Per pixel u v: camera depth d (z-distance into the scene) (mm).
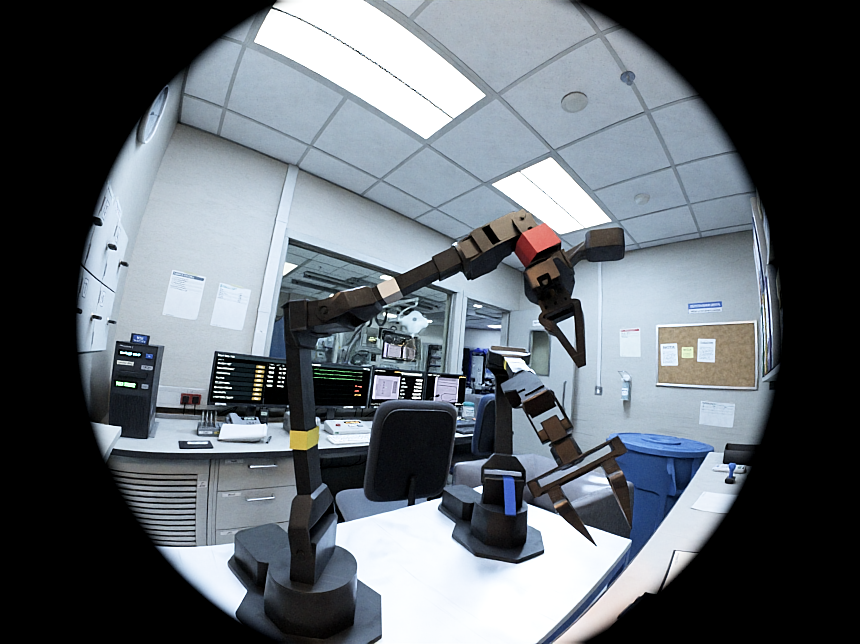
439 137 1927
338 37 1272
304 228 2403
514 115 1674
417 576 503
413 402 1372
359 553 555
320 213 2493
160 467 1160
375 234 2826
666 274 2915
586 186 2243
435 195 2631
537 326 3732
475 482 1643
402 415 1327
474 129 1831
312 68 1454
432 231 3285
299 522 357
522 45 1244
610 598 384
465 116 1727
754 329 2235
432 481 1408
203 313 1927
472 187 2459
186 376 1841
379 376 2531
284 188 2268
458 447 3118
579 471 410
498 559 571
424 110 1716
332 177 2486
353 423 2119
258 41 1260
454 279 3464
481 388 11395
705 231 2556
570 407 3235
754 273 2285
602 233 368
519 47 1257
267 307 2162
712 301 2560
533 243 407
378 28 1224
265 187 2214
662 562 465
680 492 1539
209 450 1300
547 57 1284
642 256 3125
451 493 781
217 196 1998
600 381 3264
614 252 374
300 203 2388
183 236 1859
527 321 3859
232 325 2040
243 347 2081
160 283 1766
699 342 2590
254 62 1394
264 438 1648
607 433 3112
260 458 1444
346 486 2510
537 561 570
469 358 11510
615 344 3215
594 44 1160
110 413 1152
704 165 1752
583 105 1507
